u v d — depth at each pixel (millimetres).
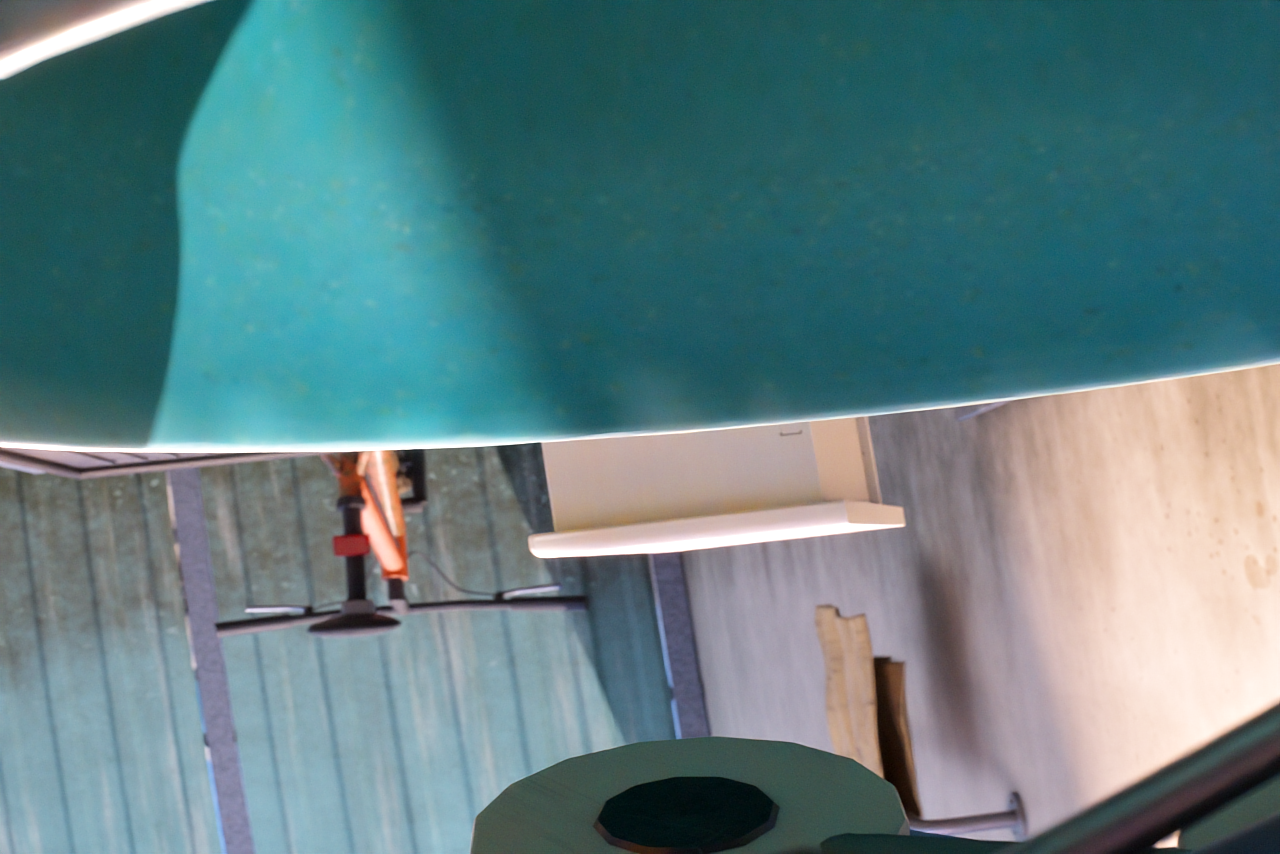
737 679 3640
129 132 177
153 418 178
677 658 4608
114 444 173
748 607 3229
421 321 205
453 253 208
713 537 323
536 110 212
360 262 201
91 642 4539
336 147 198
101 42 172
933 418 1519
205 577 4575
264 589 4566
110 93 174
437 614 4591
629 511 329
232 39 187
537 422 211
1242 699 894
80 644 4537
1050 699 1270
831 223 223
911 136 222
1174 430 944
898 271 223
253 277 191
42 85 165
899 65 220
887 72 220
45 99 166
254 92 190
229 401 187
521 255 212
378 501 2909
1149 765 1060
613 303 217
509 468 4647
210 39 184
